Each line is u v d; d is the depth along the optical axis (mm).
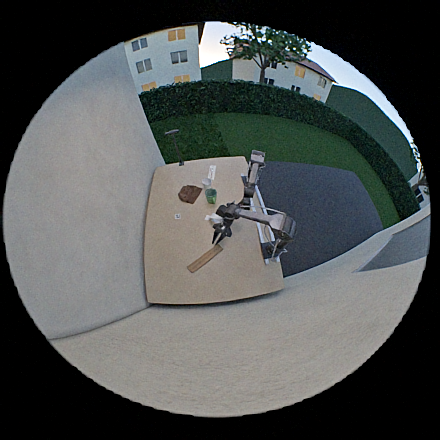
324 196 1910
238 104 3337
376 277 248
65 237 258
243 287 751
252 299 808
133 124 738
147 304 726
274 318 415
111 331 251
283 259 1479
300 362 98
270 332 304
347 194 1961
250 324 414
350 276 487
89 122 285
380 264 348
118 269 567
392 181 1793
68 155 237
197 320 526
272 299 698
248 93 2826
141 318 486
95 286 352
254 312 549
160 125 3260
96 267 403
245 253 851
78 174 328
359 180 2246
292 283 967
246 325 411
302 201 1853
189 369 140
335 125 3403
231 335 340
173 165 1239
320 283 664
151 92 2279
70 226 293
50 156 139
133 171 860
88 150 357
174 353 215
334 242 1524
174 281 771
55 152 158
